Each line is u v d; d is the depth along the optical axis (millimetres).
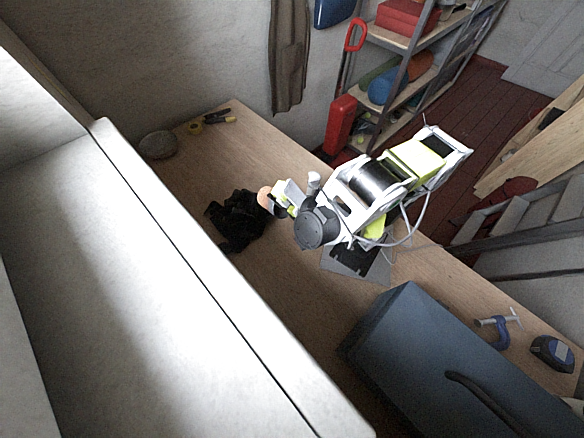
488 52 2949
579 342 613
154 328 218
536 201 1459
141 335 215
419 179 302
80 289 236
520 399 362
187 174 832
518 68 2706
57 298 231
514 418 349
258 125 980
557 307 750
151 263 251
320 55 1343
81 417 184
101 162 327
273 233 713
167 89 869
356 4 1285
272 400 191
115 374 199
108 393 192
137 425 182
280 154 892
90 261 251
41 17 560
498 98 2658
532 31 2582
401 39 1318
